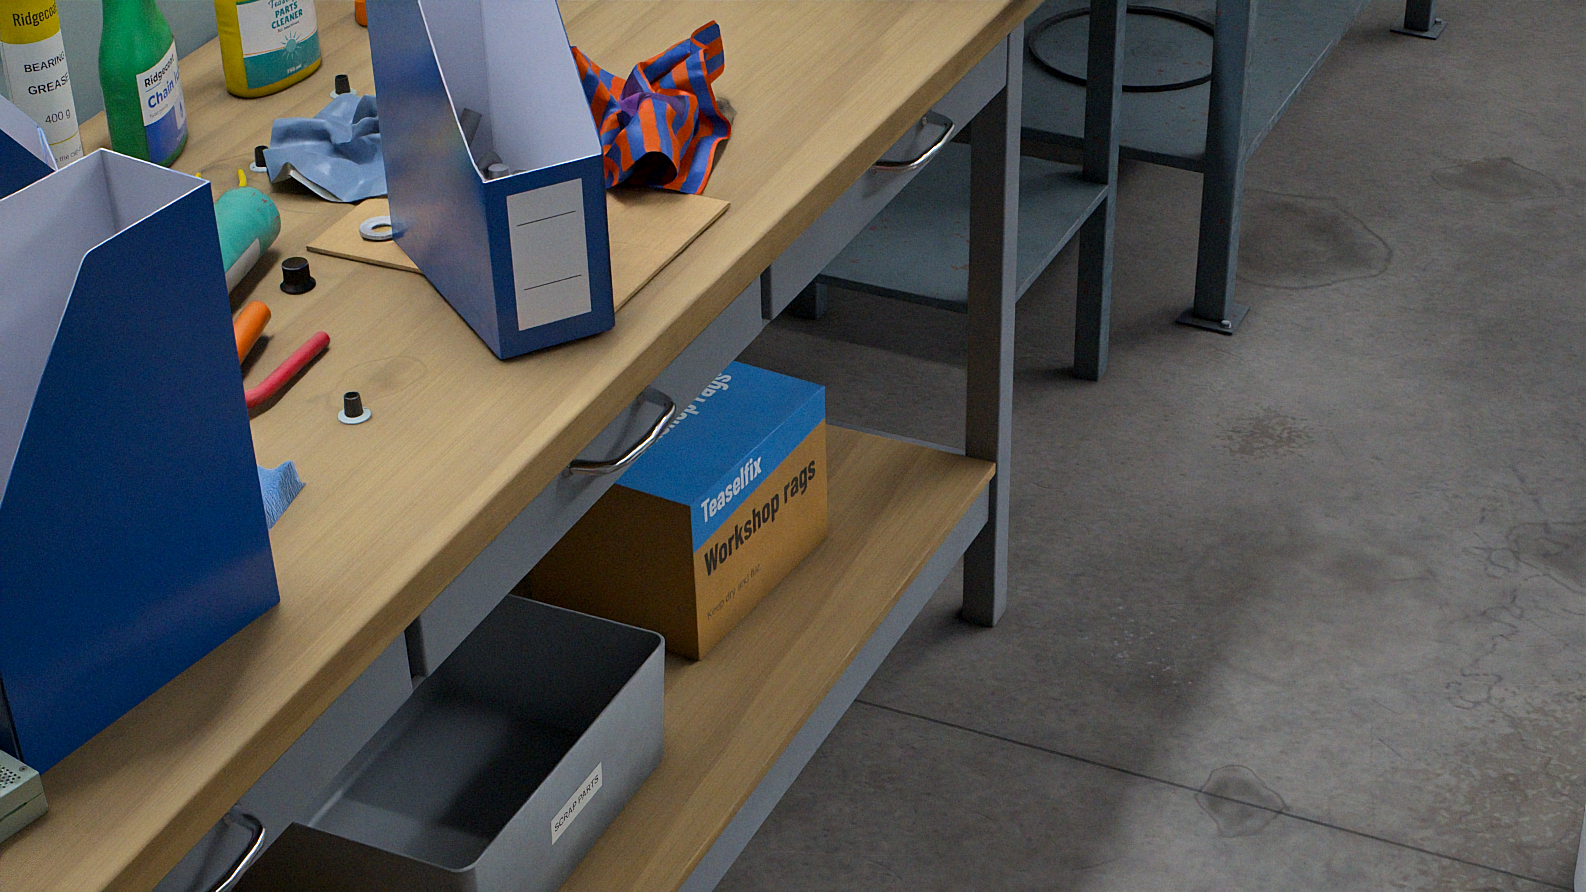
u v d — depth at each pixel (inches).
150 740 65.27
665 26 99.79
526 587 115.42
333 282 83.57
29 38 81.67
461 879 92.26
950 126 102.11
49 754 64.07
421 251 82.95
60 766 64.39
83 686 64.30
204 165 90.04
